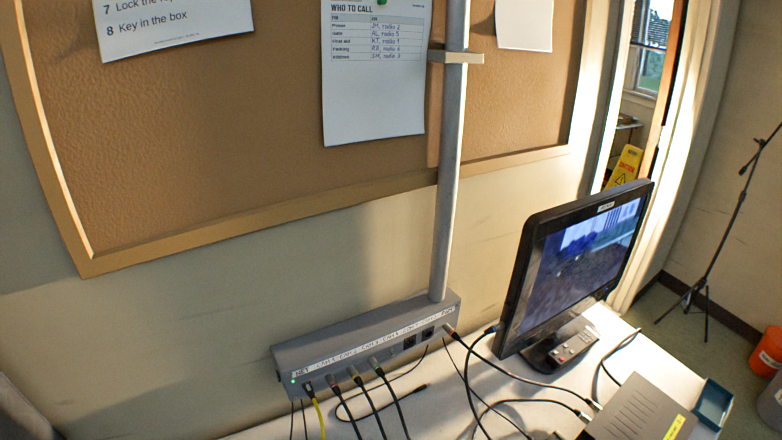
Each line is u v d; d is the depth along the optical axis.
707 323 1.525
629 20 0.646
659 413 0.517
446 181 0.528
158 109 0.315
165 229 0.374
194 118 0.340
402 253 0.607
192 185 0.371
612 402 0.559
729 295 1.597
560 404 0.610
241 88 0.353
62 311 0.342
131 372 0.432
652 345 0.739
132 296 0.392
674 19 1.142
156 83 0.302
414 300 0.653
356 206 0.516
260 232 0.456
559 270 0.607
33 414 0.346
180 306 0.437
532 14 0.501
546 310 0.659
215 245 0.429
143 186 0.340
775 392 1.014
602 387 0.656
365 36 0.391
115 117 0.293
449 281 0.712
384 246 0.579
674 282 1.948
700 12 1.019
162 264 0.399
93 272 0.336
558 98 0.625
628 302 1.770
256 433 0.586
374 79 0.423
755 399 1.159
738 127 1.374
